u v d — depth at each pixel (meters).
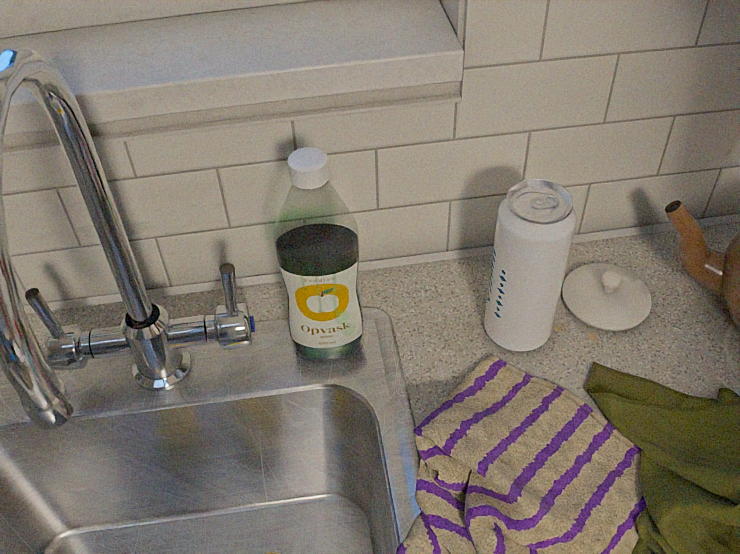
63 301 0.761
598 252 0.790
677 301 0.736
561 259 0.613
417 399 0.668
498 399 0.643
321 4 0.666
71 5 0.638
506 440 0.582
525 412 0.625
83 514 0.770
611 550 0.545
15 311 0.346
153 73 0.593
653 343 0.701
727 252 0.688
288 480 0.777
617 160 0.737
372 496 0.730
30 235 0.697
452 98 0.657
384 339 0.713
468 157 0.707
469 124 0.680
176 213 0.705
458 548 0.534
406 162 0.701
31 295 0.607
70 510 0.761
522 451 0.583
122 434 0.688
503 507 0.542
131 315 0.632
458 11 0.607
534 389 0.654
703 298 0.738
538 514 0.524
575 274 0.751
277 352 0.709
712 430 0.620
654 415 0.636
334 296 0.634
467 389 0.649
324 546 0.763
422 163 0.704
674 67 0.665
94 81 0.589
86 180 0.524
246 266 0.768
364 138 0.674
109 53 0.620
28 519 0.734
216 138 0.651
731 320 0.716
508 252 0.614
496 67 0.640
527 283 0.626
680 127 0.717
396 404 0.661
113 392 0.682
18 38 0.649
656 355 0.691
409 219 0.754
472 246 0.795
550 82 0.659
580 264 0.778
